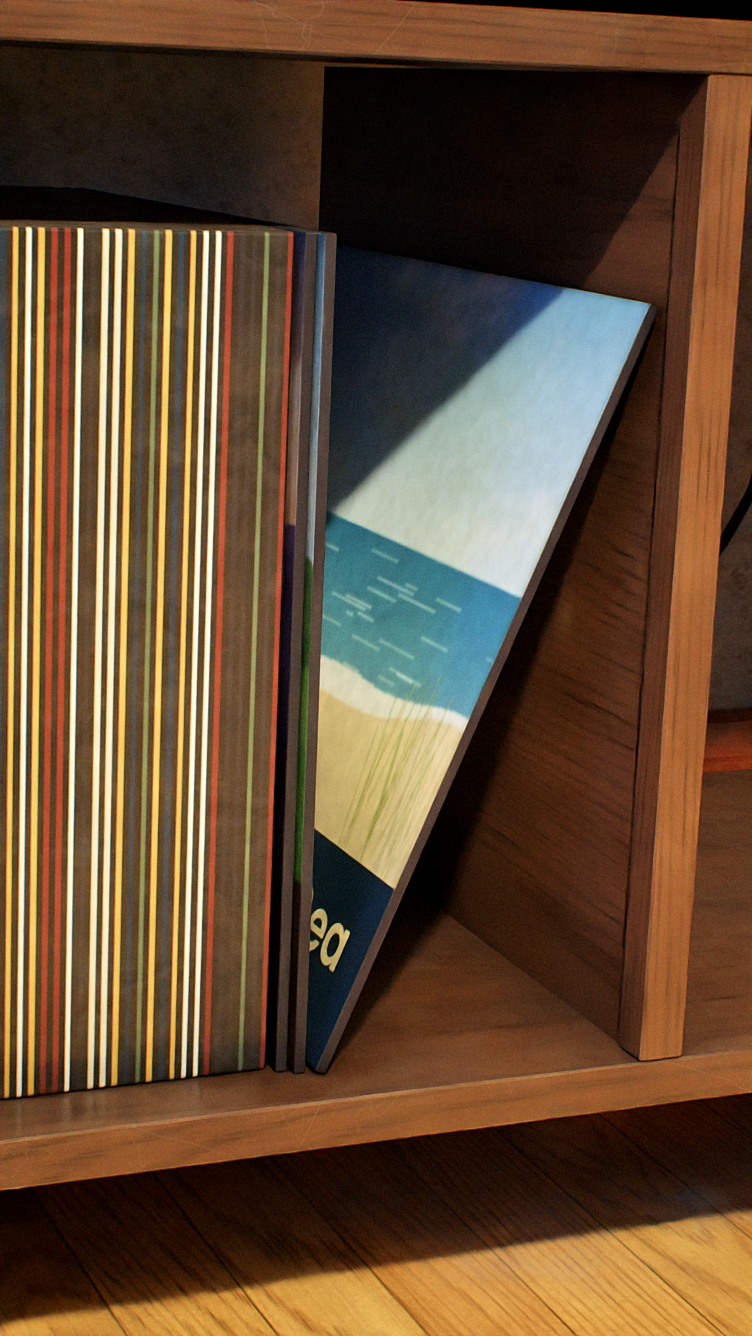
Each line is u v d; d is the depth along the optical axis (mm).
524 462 974
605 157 973
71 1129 893
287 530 913
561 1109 969
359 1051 978
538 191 1027
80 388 867
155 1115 909
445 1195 1133
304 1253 1070
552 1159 1176
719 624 1447
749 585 1449
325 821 1014
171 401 881
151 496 886
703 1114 1237
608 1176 1160
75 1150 893
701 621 944
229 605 906
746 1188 1154
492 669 942
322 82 1283
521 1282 1053
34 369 859
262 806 929
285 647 921
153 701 903
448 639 978
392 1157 1171
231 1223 1096
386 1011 1021
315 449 900
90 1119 903
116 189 1254
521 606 941
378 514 1070
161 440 883
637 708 971
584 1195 1139
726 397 927
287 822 931
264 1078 947
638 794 969
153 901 921
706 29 891
